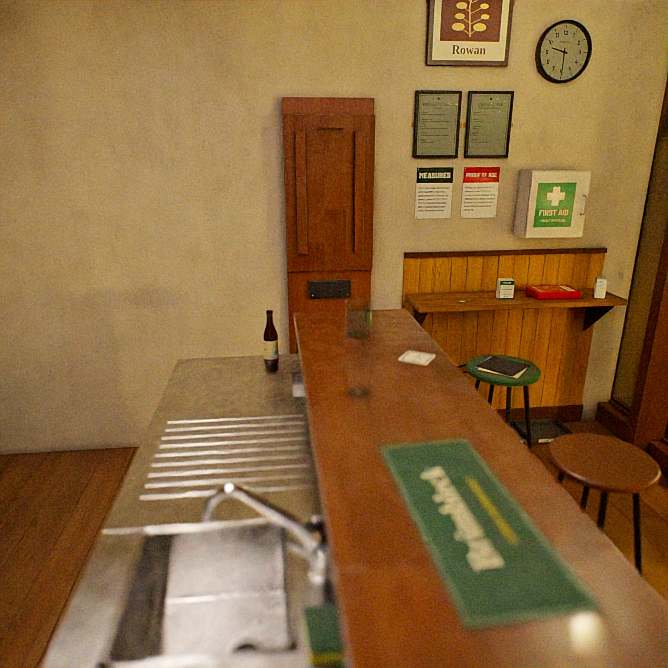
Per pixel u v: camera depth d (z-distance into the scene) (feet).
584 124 9.876
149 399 10.627
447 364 5.549
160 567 4.127
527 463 3.776
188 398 6.212
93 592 3.466
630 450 5.983
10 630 6.715
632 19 9.395
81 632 3.176
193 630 3.968
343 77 9.174
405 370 5.401
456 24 9.040
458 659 2.317
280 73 9.046
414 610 2.566
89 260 9.661
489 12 9.038
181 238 9.718
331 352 5.898
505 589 2.677
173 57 8.795
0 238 9.377
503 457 3.851
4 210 9.242
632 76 9.701
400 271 10.371
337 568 2.830
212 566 4.179
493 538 3.031
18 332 9.926
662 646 2.374
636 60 9.620
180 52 8.783
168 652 3.794
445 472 3.659
